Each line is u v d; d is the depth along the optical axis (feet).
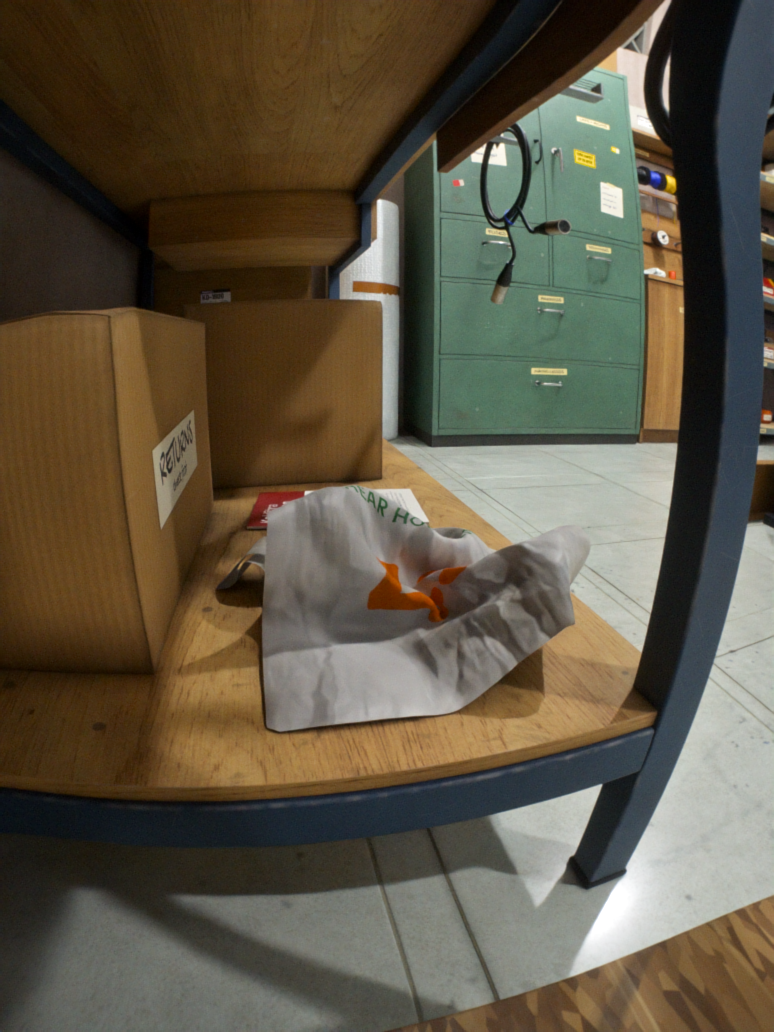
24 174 2.383
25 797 0.785
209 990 0.926
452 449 7.390
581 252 7.050
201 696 1.126
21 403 0.963
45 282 3.075
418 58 1.761
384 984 0.971
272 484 2.828
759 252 0.763
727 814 1.379
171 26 1.412
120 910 1.105
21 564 1.059
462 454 7.077
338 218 4.242
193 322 1.940
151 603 1.225
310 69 1.861
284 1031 0.856
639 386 7.836
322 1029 0.862
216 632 1.399
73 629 1.123
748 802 1.405
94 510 1.059
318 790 0.907
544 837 1.463
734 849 1.234
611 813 1.171
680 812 1.450
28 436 0.986
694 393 0.908
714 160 0.701
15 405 0.961
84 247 3.816
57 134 2.092
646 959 0.329
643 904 1.122
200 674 1.208
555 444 7.862
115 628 1.140
